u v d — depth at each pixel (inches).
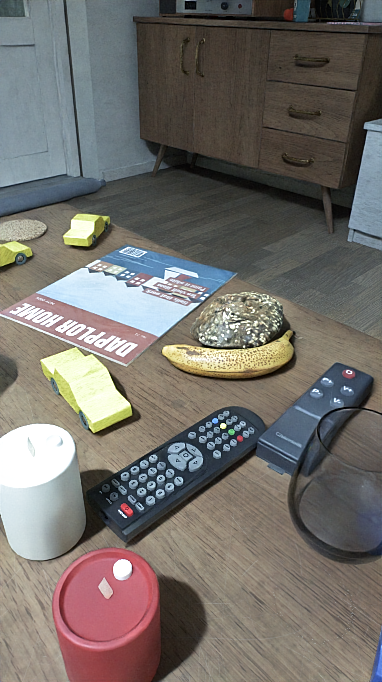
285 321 26.25
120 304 27.03
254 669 12.36
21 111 96.16
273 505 16.47
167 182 105.32
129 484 16.05
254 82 79.60
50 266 31.25
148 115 99.19
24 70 93.50
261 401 20.84
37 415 19.87
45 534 13.98
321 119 74.00
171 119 95.23
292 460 17.16
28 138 99.27
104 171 103.53
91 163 103.66
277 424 18.35
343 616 13.49
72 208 40.29
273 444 17.50
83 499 16.53
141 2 94.58
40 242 34.38
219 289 29.11
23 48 91.81
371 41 66.77
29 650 12.63
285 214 90.13
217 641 12.89
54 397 20.81
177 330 25.31
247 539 15.40
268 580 14.30
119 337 24.33
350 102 70.04
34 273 30.39
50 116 100.16
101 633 10.55
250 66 79.03
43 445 14.21
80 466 17.71
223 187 103.10
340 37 67.70
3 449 14.06
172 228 83.35
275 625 13.26
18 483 12.87
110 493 15.84
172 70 90.55
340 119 71.97
